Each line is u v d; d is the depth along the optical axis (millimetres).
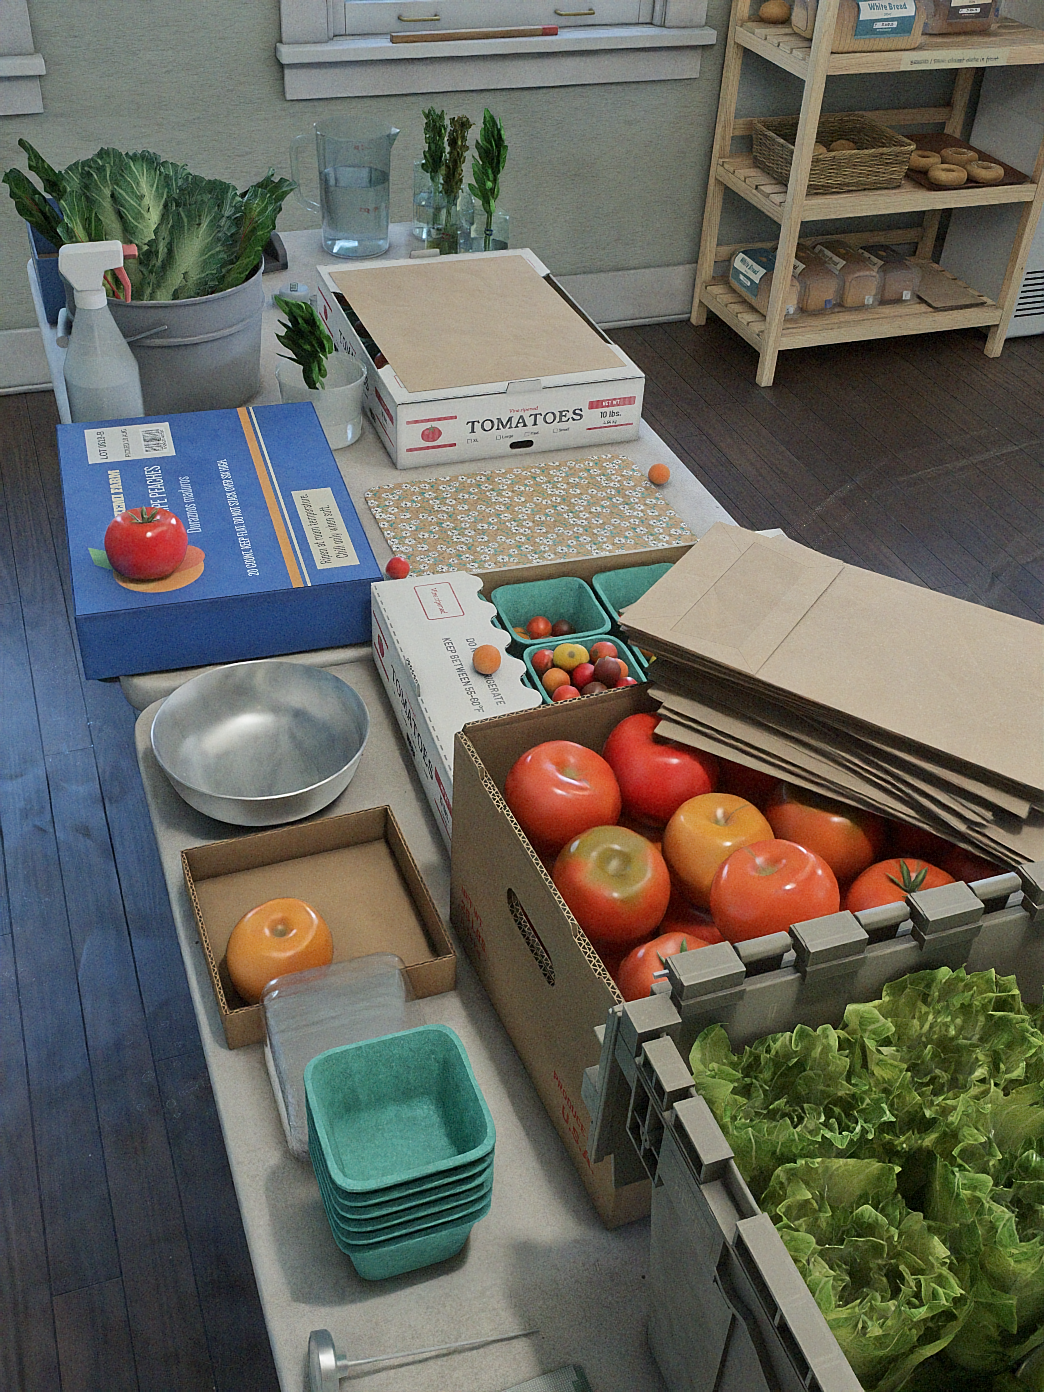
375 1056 908
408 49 3252
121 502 1517
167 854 1224
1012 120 3721
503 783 1096
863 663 1017
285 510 1520
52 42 3046
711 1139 670
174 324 1744
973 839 943
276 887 1191
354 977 1117
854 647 1033
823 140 3837
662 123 3645
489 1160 857
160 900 2168
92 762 2411
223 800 1182
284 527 1492
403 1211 858
